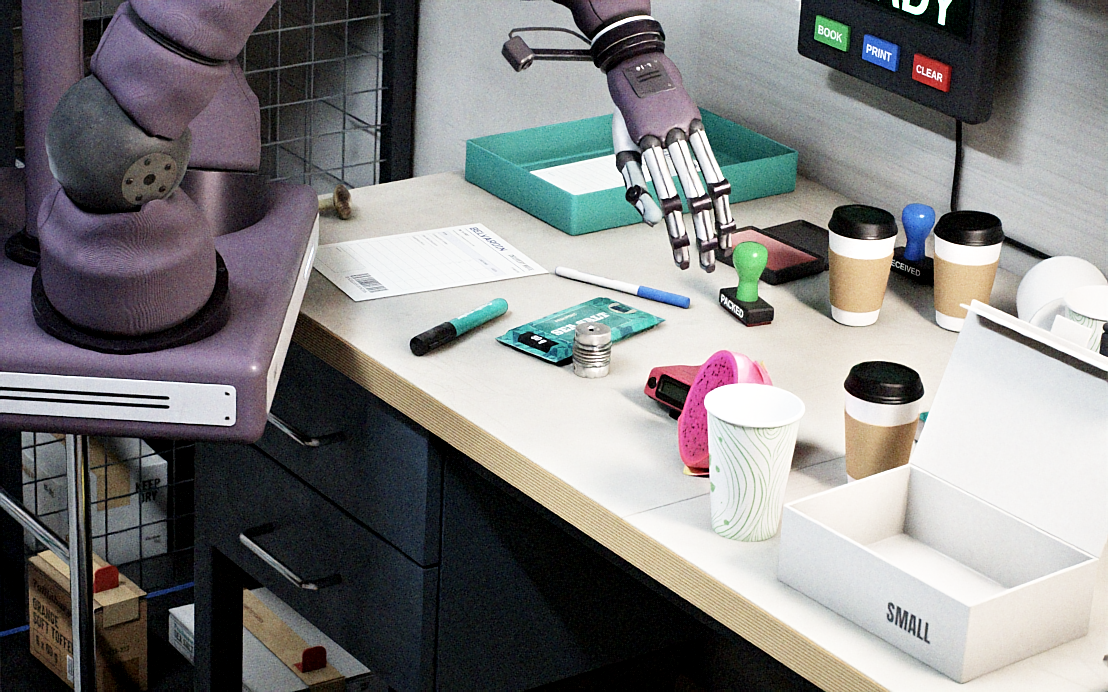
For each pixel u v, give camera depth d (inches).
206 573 120.55
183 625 141.08
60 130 89.73
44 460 153.08
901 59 113.66
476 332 106.23
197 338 93.93
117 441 155.73
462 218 117.38
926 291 112.32
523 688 109.59
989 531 88.92
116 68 88.69
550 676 110.22
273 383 95.66
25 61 97.75
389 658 107.92
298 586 109.40
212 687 122.27
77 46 97.66
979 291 107.61
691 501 93.83
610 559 95.96
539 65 140.48
